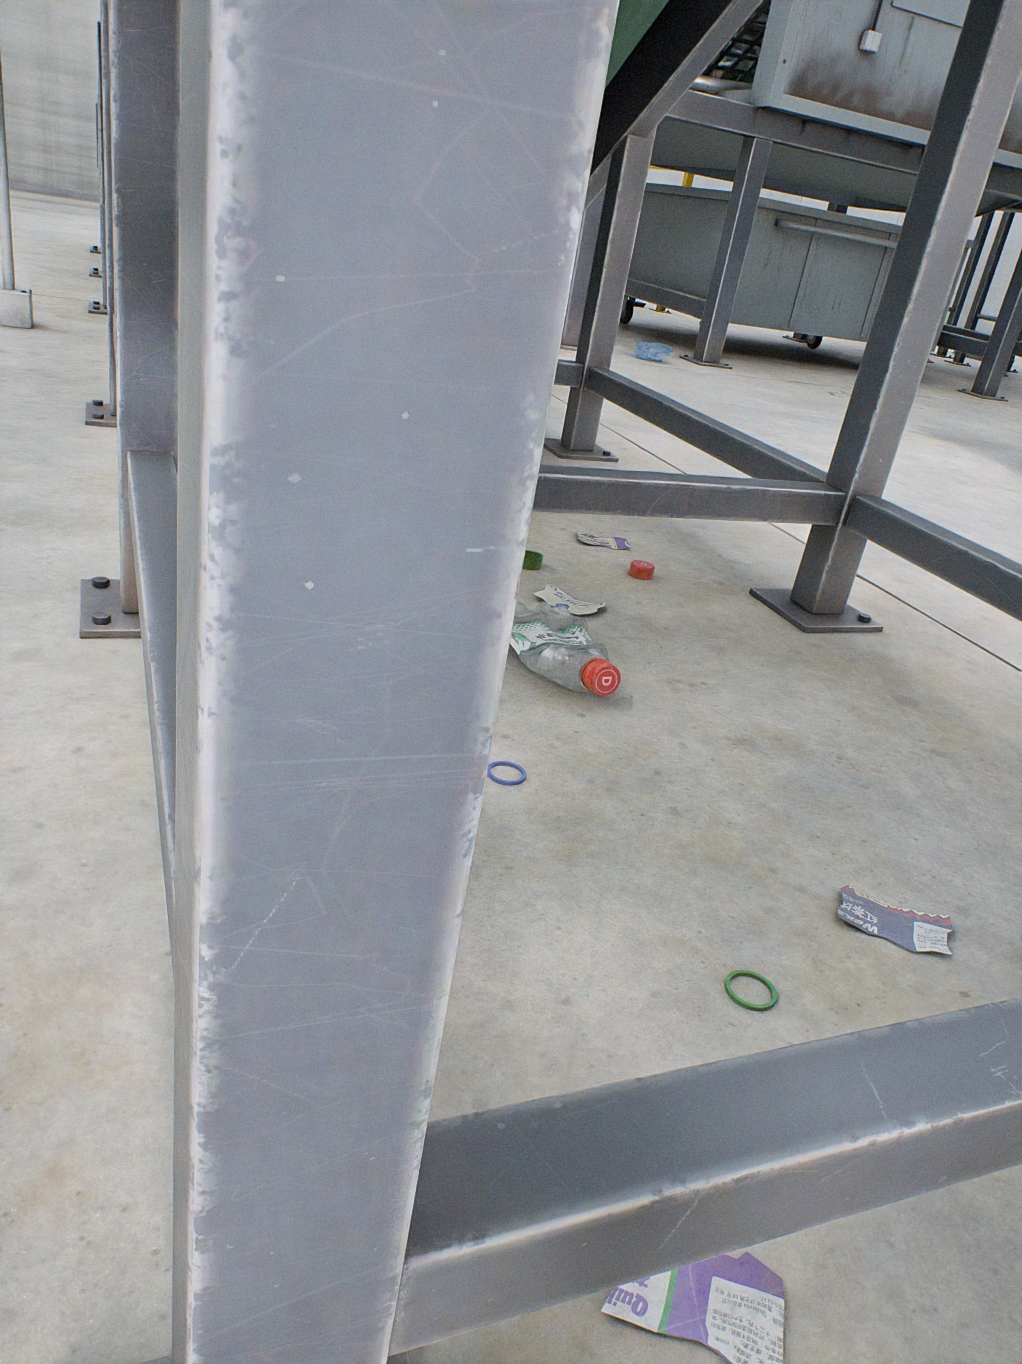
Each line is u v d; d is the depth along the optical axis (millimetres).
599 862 678
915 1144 312
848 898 679
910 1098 318
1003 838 798
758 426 2413
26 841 602
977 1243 457
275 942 173
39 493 1160
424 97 120
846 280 3731
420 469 142
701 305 3382
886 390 1076
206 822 157
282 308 125
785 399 2926
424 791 169
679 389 2759
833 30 2943
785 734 904
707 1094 306
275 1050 185
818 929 651
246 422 130
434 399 138
